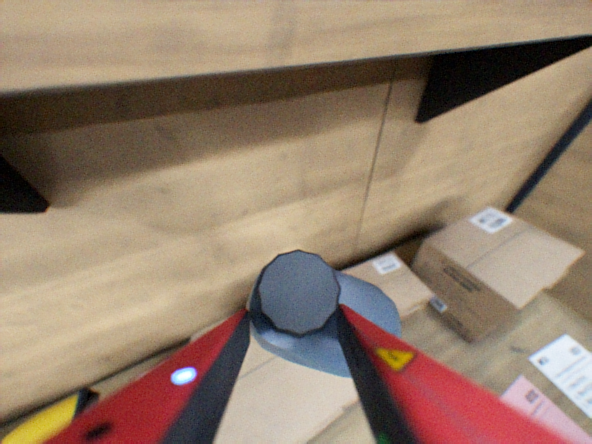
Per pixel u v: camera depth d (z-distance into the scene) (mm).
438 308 630
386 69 388
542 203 1037
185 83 277
